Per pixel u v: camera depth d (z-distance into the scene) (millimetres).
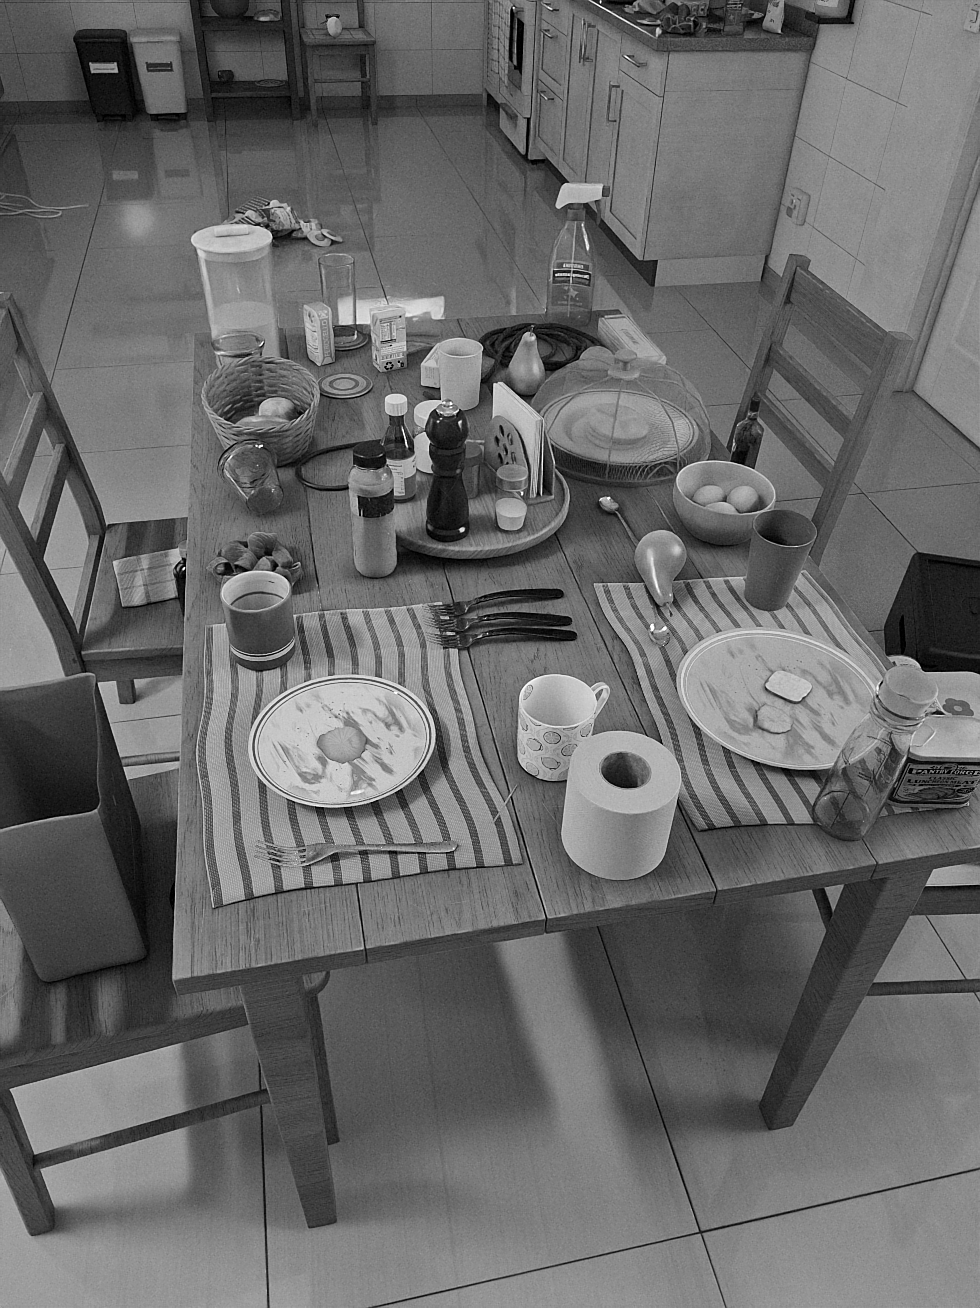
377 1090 1566
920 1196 1469
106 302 3895
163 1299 1342
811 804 1044
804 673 1197
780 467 3073
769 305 4065
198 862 970
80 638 1702
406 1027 1647
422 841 994
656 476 1522
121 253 4304
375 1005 1675
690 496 1463
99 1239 1395
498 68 5497
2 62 5873
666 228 4035
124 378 3405
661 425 1653
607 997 1698
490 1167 1483
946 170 3058
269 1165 1476
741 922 1819
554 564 1363
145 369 3462
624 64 4008
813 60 3716
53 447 1789
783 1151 1512
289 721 1104
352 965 917
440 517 1319
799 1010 1370
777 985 1724
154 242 4419
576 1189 1463
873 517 2872
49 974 1180
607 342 1886
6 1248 1383
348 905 938
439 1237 1409
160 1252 1385
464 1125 1528
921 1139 1532
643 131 3914
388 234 4584
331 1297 1349
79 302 3888
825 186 3735
